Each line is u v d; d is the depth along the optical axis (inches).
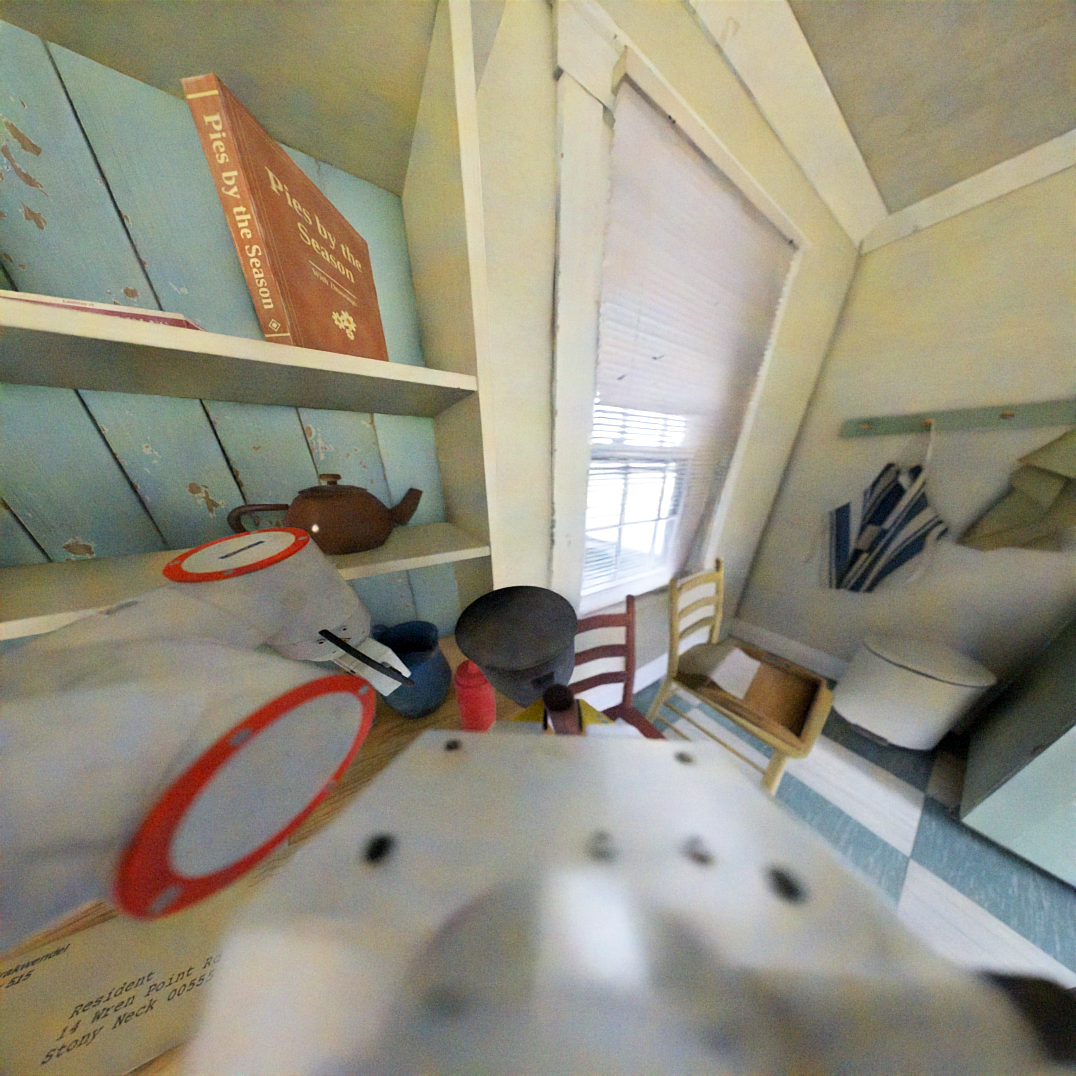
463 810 2.94
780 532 59.30
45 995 8.56
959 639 43.38
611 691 49.12
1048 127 28.86
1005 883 29.03
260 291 9.47
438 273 13.52
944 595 43.64
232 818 3.57
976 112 27.60
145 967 9.02
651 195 21.60
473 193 10.25
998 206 34.06
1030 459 33.82
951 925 26.40
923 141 30.06
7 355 8.55
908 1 20.97
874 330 43.63
